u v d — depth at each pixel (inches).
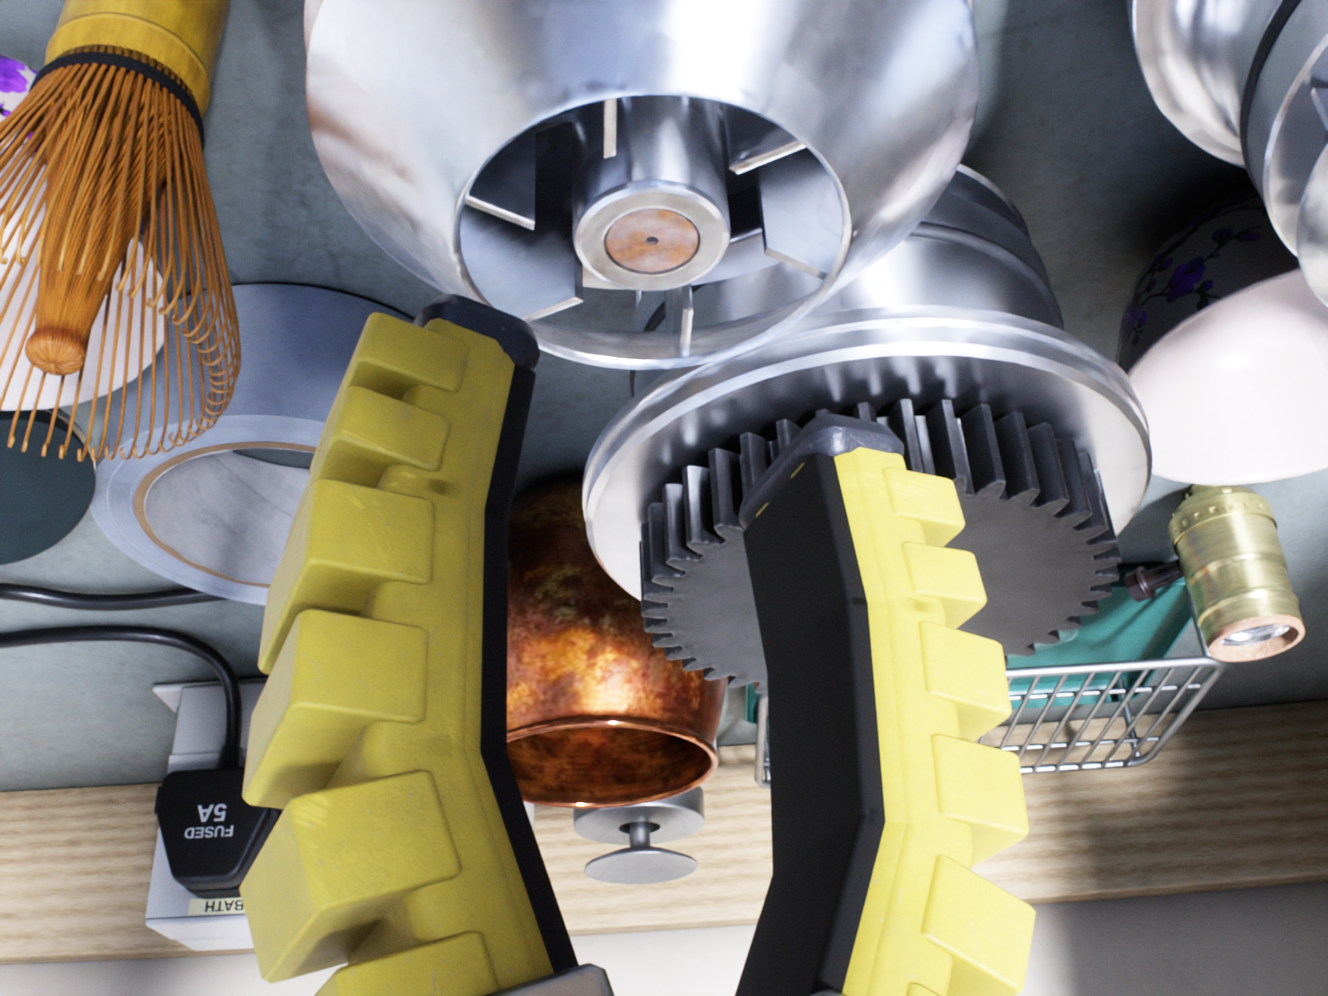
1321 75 8.20
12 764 25.84
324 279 13.93
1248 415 14.72
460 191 6.82
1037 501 9.93
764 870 25.10
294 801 4.00
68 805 26.84
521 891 4.22
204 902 20.41
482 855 4.19
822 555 5.87
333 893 3.89
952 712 5.46
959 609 5.92
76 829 26.55
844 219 7.16
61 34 9.13
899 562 5.82
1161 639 22.55
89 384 12.35
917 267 10.57
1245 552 17.15
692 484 10.40
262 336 13.50
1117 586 20.15
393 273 13.91
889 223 7.66
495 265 8.17
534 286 7.91
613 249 7.33
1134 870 24.53
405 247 7.81
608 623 15.57
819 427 6.13
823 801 5.33
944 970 4.73
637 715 15.34
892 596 5.68
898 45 6.78
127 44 9.03
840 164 6.82
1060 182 13.16
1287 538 19.99
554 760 18.03
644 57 6.26
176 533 15.33
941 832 5.07
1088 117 12.42
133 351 12.06
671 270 7.50
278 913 4.21
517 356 5.51
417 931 4.00
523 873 4.28
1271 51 8.54
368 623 4.45
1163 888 24.43
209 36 9.77
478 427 5.18
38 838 26.51
